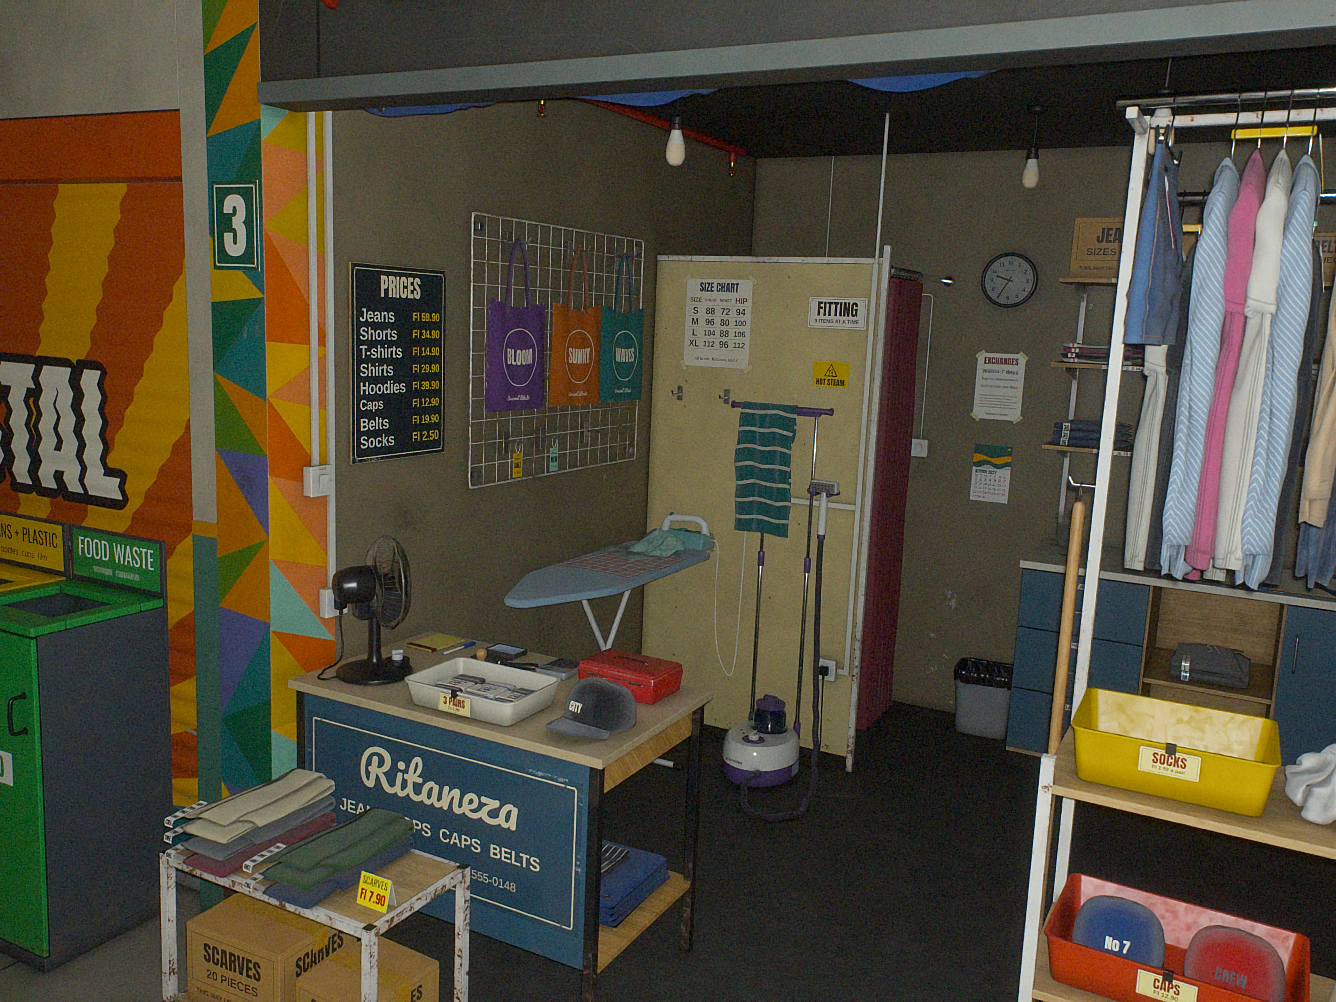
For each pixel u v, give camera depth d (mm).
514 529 4043
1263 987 2130
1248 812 2027
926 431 5261
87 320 3420
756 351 4573
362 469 3321
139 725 3201
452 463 3688
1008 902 3621
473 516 3821
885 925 3446
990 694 5017
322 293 3103
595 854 2695
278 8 2785
